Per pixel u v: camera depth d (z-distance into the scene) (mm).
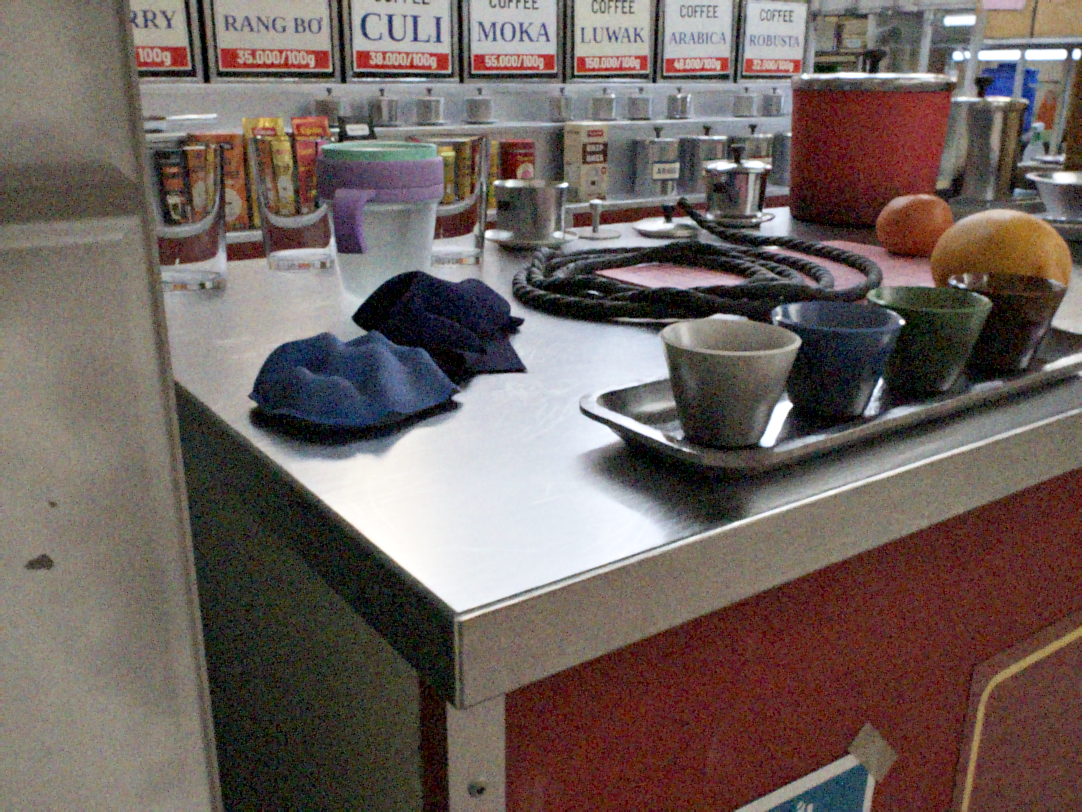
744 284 663
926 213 863
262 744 553
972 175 1268
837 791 515
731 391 414
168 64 2036
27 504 121
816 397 465
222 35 2080
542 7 2493
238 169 1945
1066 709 657
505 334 630
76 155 114
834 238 1011
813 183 1101
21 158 111
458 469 414
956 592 534
